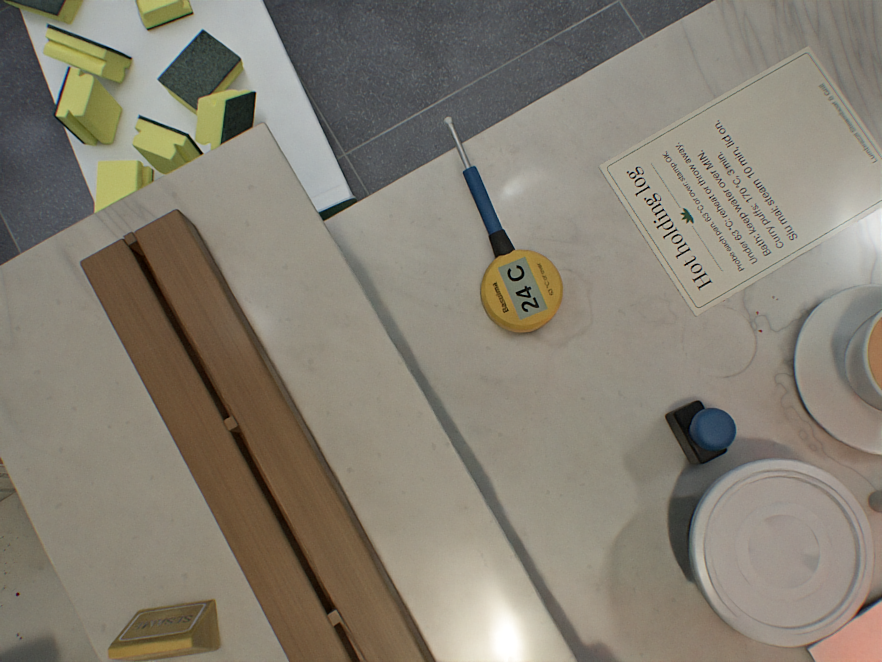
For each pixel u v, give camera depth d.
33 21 1.223
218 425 0.441
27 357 0.477
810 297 0.684
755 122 0.708
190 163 0.495
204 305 0.451
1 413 0.472
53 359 0.477
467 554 0.458
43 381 0.475
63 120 1.109
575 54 1.599
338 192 1.173
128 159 1.188
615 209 0.697
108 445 0.469
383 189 0.702
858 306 0.671
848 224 0.693
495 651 0.450
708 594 0.569
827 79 0.714
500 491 0.661
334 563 0.429
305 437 0.440
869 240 0.692
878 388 0.594
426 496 0.463
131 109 1.200
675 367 0.676
